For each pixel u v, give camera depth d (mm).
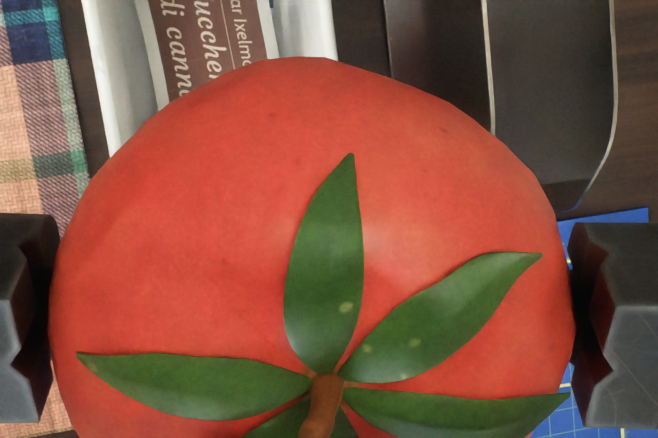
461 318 85
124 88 287
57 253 97
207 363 84
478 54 242
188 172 86
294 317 83
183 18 295
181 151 87
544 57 287
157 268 85
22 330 93
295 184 83
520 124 318
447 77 274
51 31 299
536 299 91
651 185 348
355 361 88
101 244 89
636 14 333
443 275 85
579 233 103
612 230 100
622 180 346
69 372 92
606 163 343
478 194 89
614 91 244
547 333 94
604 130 253
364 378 89
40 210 311
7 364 93
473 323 86
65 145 308
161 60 296
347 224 82
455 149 91
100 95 261
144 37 295
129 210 88
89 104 308
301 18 293
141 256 86
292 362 88
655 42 336
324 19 266
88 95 307
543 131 298
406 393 88
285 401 89
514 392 92
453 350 86
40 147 307
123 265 87
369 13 317
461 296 84
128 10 298
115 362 85
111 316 87
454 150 91
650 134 344
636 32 334
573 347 107
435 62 285
